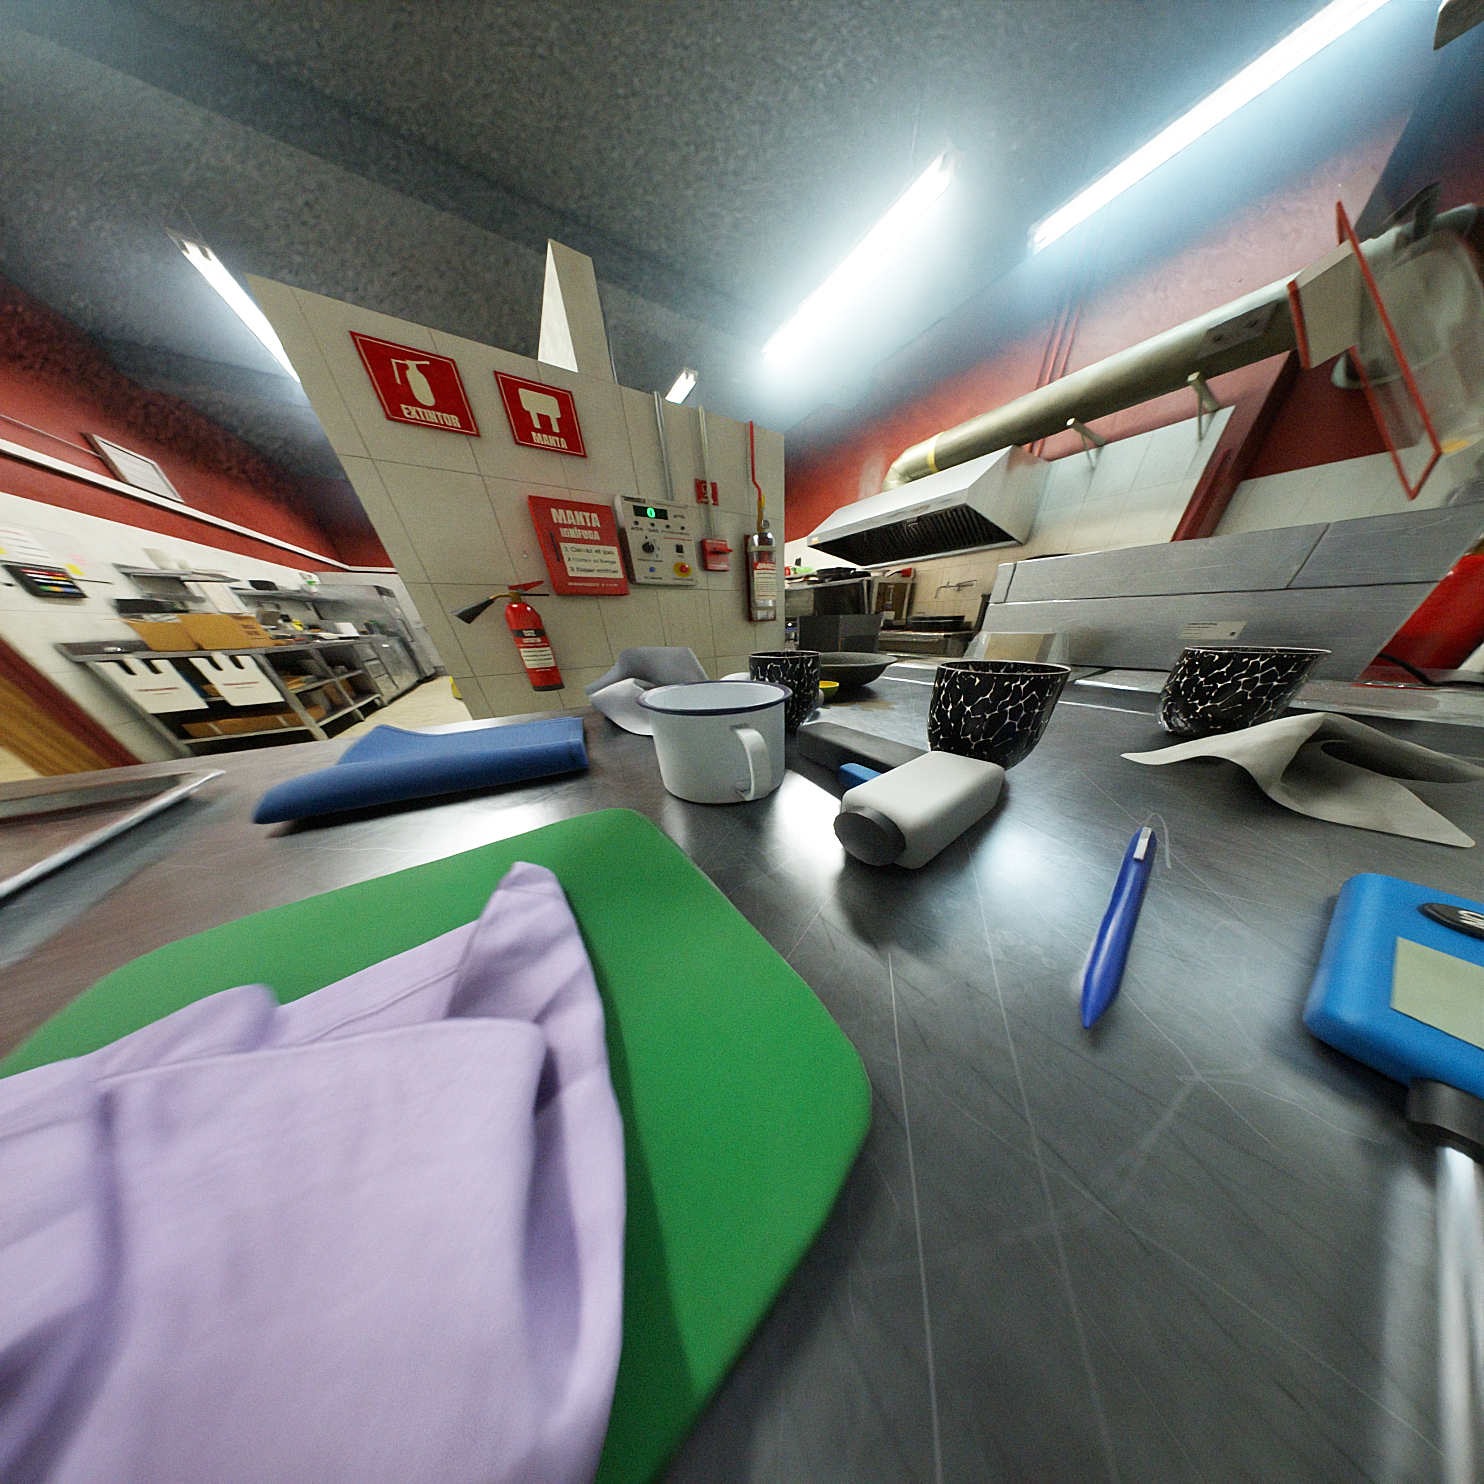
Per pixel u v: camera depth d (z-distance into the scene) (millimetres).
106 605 2214
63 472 2248
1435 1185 70
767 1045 89
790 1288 61
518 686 1386
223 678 2213
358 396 925
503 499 1149
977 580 3295
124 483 2653
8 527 1882
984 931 128
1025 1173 73
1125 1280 61
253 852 186
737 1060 86
